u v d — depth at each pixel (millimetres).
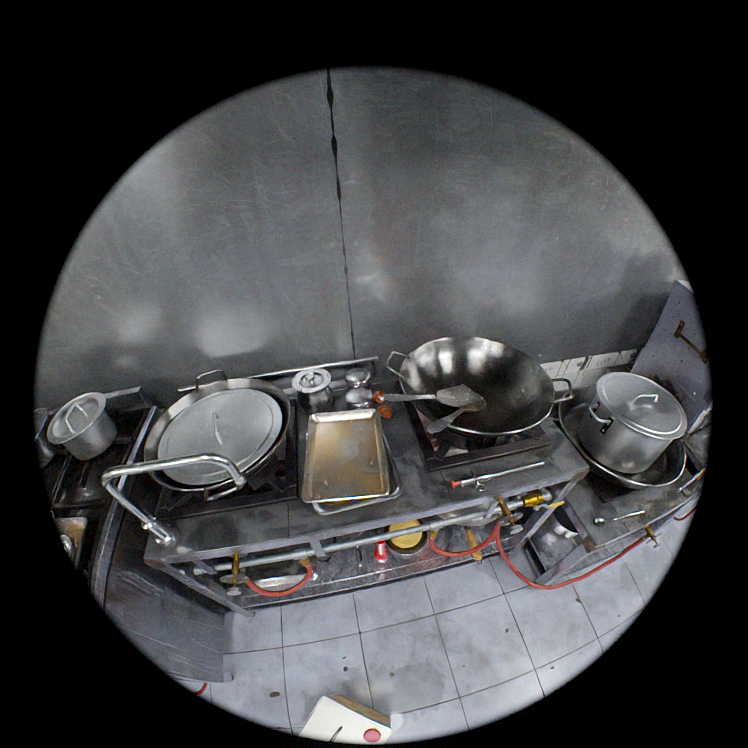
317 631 1168
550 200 838
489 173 763
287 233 781
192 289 823
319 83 552
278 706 952
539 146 721
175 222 695
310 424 883
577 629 1086
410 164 720
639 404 921
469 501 776
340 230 805
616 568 1251
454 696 967
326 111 603
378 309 994
